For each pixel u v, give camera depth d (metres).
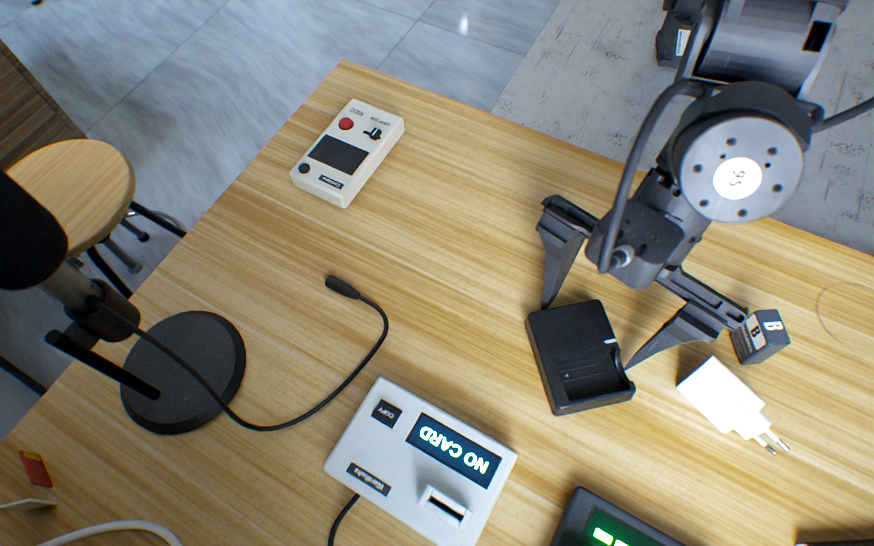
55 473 0.456
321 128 0.620
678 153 0.333
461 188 0.567
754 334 0.433
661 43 0.656
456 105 0.623
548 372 0.442
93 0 2.260
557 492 0.423
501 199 0.557
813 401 0.442
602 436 0.440
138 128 1.890
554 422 0.448
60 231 0.302
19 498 0.448
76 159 1.210
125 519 0.435
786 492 0.412
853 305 0.478
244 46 2.057
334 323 0.504
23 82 1.370
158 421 0.459
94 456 0.460
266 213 0.569
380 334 0.496
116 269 1.619
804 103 0.332
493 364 0.475
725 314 0.399
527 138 0.593
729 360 0.463
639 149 0.281
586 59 0.680
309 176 0.555
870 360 0.455
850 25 0.677
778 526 0.402
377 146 0.568
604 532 0.387
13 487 0.453
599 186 0.557
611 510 0.394
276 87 1.939
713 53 0.341
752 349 0.438
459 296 0.508
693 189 0.320
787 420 0.436
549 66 0.679
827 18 0.317
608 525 0.389
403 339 0.492
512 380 0.467
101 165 1.196
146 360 0.484
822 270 0.496
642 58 0.675
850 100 0.621
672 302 0.491
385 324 0.495
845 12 0.688
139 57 2.069
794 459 0.422
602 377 0.453
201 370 0.475
